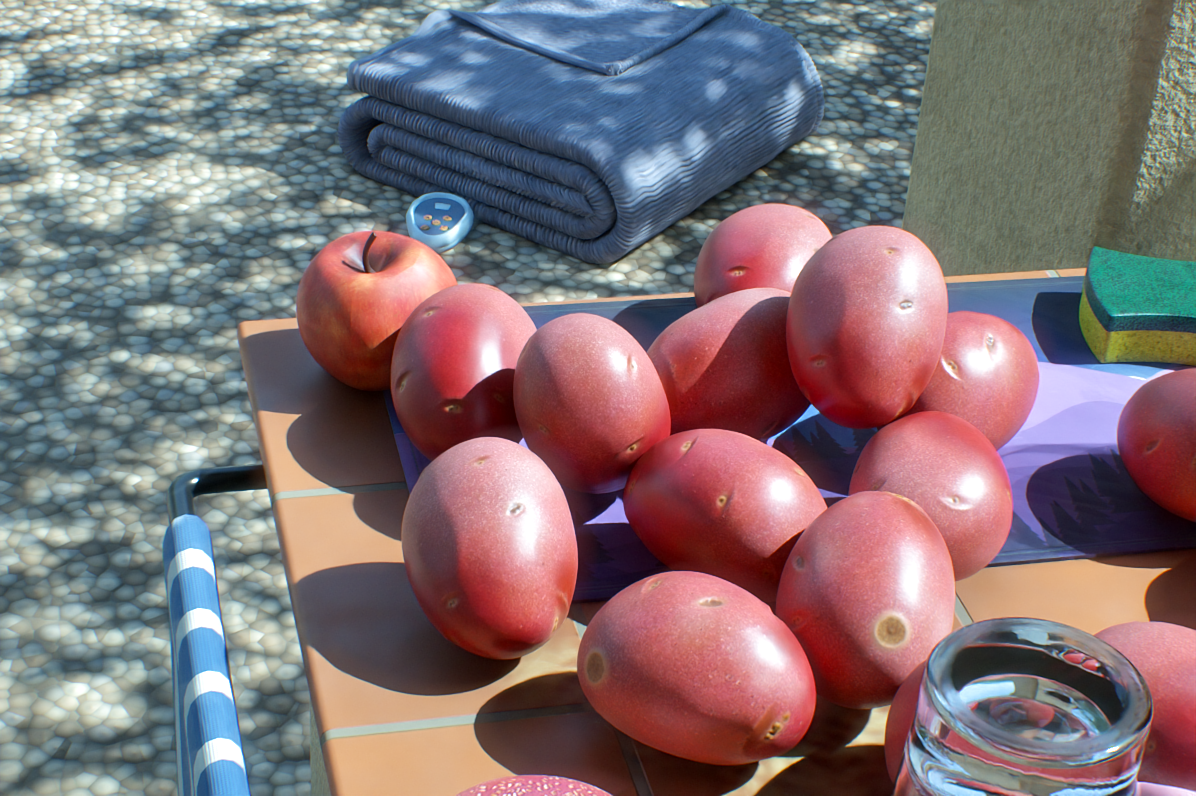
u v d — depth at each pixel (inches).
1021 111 51.83
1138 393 37.46
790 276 39.50
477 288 37.23
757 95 123.96
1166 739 30.10
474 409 35.89
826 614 31.39
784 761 31.80
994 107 53.30
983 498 34.05
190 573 35.96
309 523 35.87
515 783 29.54
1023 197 52.10
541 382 34.68
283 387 39.23
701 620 30.52
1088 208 48.85
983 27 53.55
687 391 36.87
